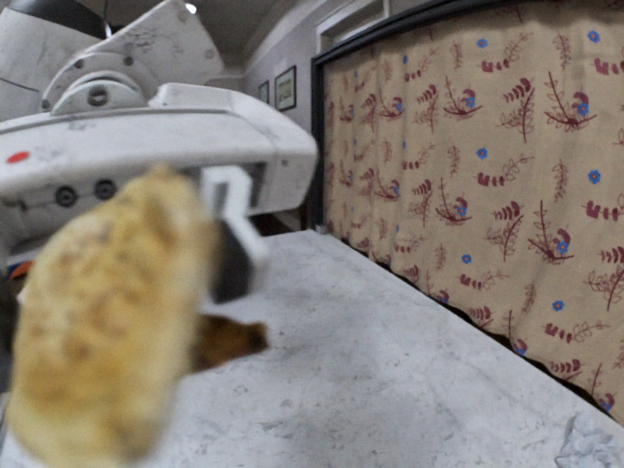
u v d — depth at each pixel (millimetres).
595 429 182
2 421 160
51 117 74
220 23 2819
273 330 532
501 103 386
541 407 274
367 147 793
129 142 72
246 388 387
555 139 312
